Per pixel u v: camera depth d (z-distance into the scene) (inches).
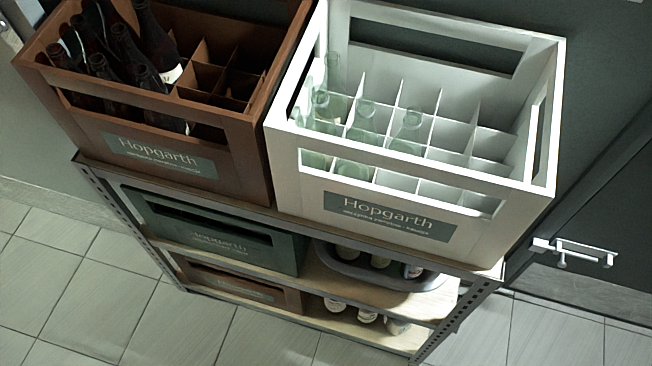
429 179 26.34
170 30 39.43
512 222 27.51
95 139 34.88
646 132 34.88
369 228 33.76
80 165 38.23
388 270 48.60
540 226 49.52
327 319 60.75
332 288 47.87
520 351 62.47
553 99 27.60
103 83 28.31
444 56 35.12
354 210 32.09
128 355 62.51
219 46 39.69
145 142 32.88
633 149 36.72
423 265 34.94
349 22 33.52
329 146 26.54
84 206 65.01
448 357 62.16
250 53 39.28
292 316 60.97
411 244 33.91
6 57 38.07
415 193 32.54
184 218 44.37
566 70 32.97
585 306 63.67
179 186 37.07
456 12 31.71
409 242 33.74
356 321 60.61
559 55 29.21
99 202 61.79
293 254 42.84
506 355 62.26
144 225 51.43
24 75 30.05
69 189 60.99
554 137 26.20
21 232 71.30
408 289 42.12
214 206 37.36
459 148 37.11
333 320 60.69
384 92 38.43
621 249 49.78
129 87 28.15
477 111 35.53
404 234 32.92
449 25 31.23
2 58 38.39
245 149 29.60
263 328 64.13
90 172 38.87
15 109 45.72
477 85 34.87
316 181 30.33
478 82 34.60
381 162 26.34
